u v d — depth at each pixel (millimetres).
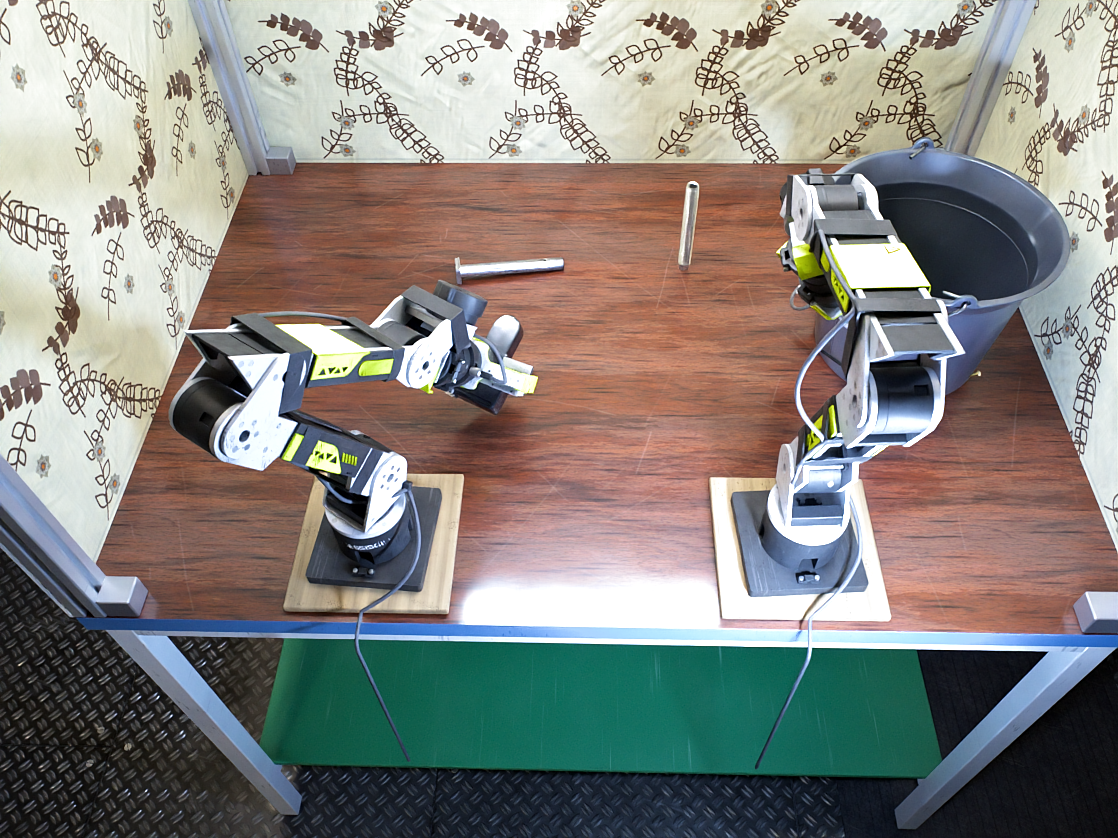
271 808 1825
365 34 1445
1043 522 1145
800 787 1833
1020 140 1382
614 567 1115
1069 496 1168
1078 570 1102
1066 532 1135
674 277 1436
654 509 1167
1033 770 1841
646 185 1583
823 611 1061
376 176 1612
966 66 1461
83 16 1090
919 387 750
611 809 1813
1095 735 1884
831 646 1116
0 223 941
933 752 1646
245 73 1498
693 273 1441
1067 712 1915
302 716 1707
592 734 1677
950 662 1988
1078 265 1214
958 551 1121
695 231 1505
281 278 1450
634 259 1464
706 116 1546
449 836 1787
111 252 1160
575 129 1573
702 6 1395
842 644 1110
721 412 1264
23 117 977
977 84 1447
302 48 1467
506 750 1661
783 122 1551
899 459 1209
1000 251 1257
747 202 1550
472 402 1207
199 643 2051
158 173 1284
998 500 1166
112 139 1159
